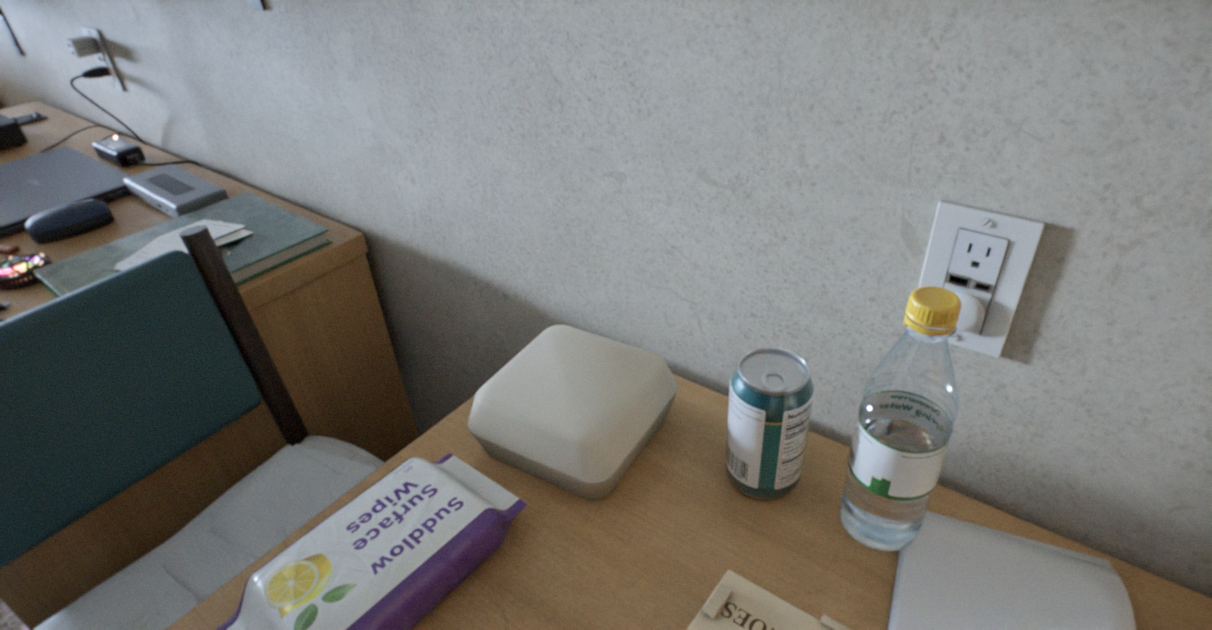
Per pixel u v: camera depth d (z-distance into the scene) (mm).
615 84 635
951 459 611
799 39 514
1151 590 503
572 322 848
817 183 561
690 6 553
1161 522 525
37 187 1165
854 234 563
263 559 561
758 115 563
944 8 448
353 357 1075
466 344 1031
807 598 511
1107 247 457
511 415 586
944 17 450
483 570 543
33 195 1137
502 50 699
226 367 835
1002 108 455
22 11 1495
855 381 633
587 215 741
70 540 821
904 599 500
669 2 563
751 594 476
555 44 655
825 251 587
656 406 620
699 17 553
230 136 1173
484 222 857
